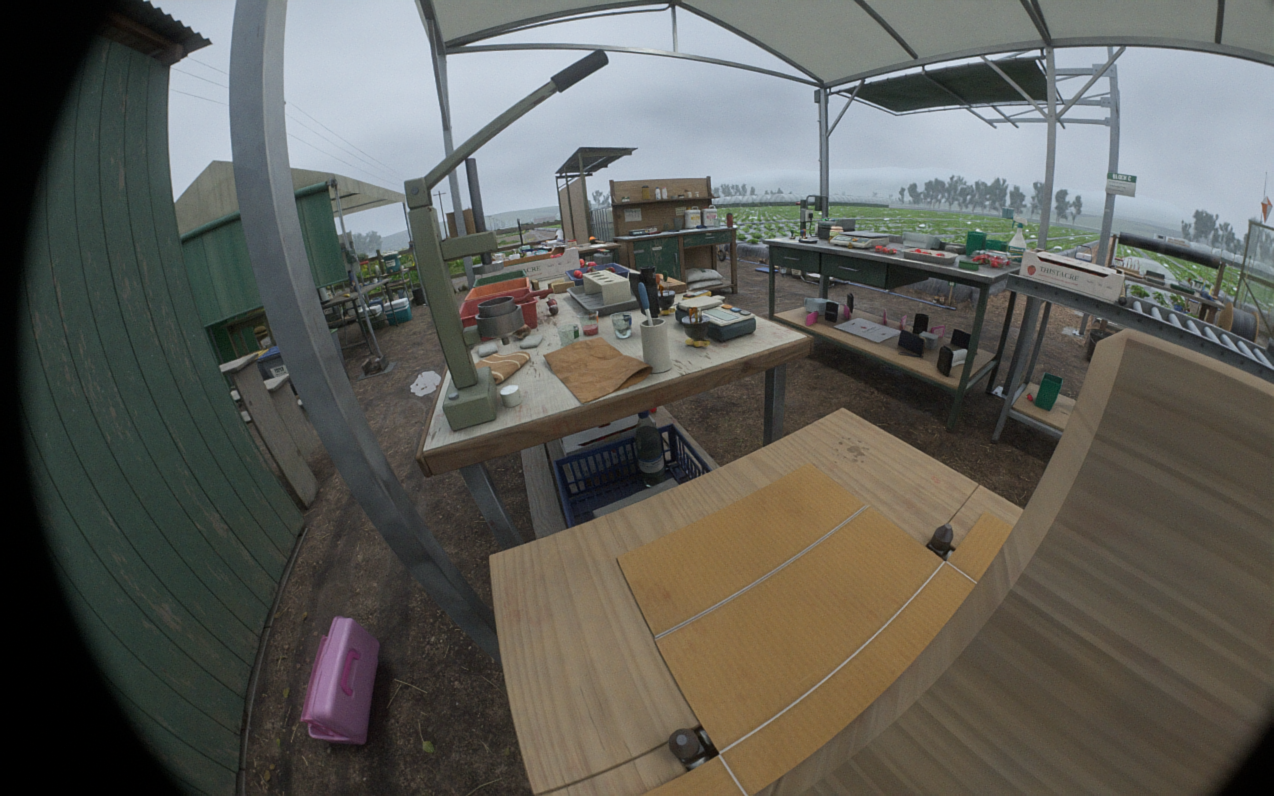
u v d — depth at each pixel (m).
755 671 0.260
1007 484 1.233
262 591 0.631
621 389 0.557
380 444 1.745
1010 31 1.153
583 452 1.024
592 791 0.161
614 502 0.954
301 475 1.201
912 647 0.254
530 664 0.264
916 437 1.639
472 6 1.060
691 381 0.592
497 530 0.532
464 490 1.443
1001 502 0.398
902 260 1.633
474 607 0.435
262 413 1.017
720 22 1.877
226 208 1.720
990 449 1.459
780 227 10.832
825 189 2.786
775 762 0.181
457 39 1.247
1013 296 1.656
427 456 0.404
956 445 1.534
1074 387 1.828
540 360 0.684
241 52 0.113
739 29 1.954
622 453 1.210
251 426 1.815
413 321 4.561
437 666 0.700
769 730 0.208
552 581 0.360
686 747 0.184
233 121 0.136
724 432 1.834
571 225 5.995
